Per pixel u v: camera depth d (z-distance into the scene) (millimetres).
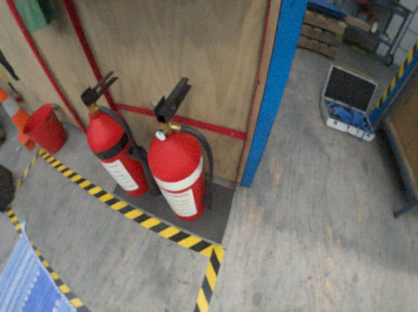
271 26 266
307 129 926
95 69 498
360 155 803
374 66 1575
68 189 776
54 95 808
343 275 496
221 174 747
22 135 956
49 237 625
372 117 885
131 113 653
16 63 691
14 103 801
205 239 637
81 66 532
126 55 436
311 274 524
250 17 269
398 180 681
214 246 620
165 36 358
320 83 1216
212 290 533
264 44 273
